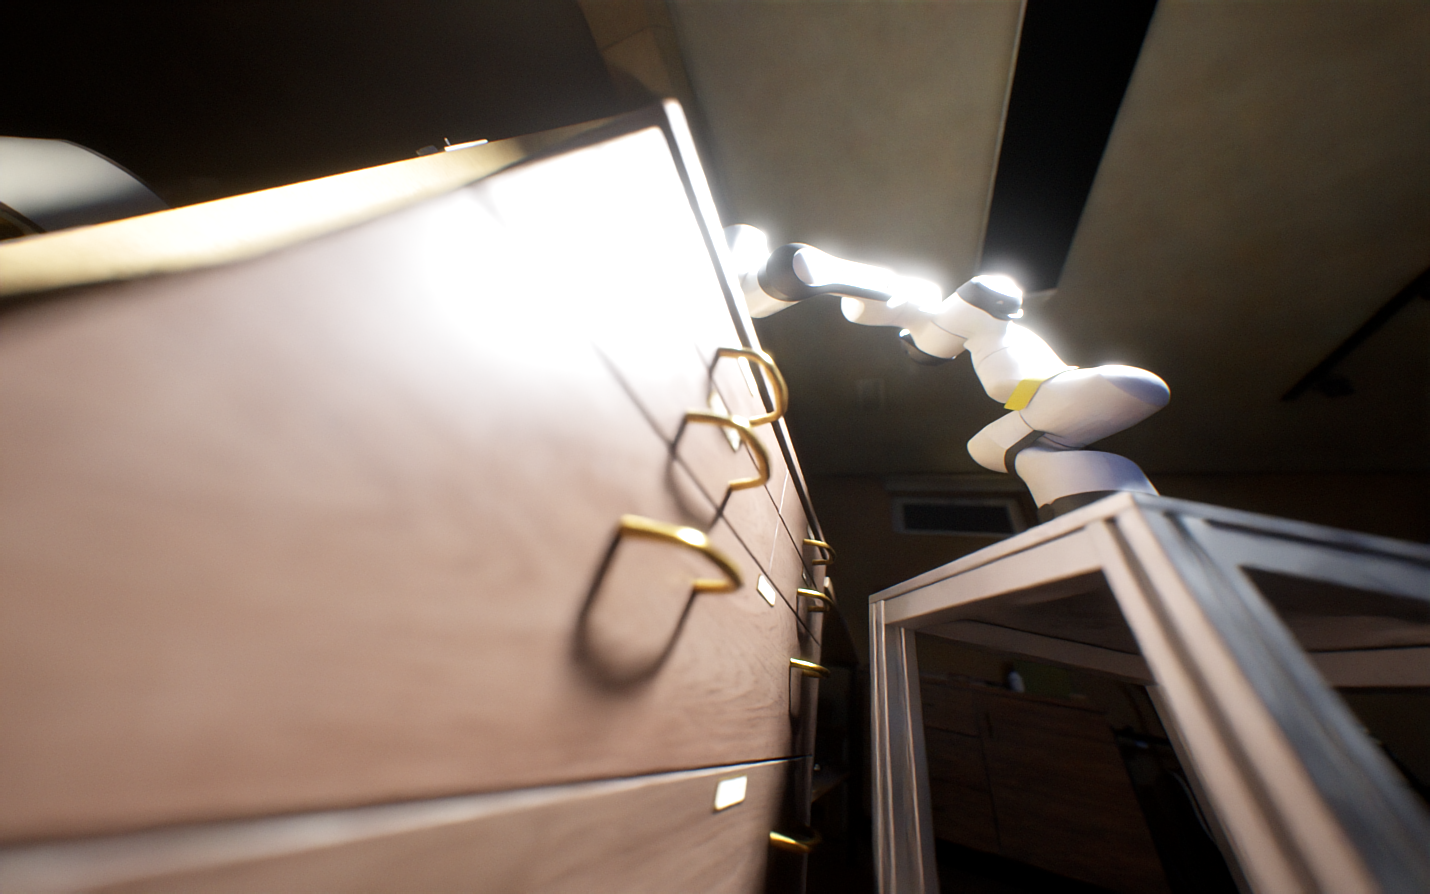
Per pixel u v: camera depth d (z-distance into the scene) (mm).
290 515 88
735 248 623
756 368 426
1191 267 1622
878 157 1518
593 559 180
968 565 393
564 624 162
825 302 2078
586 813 169
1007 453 595
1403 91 1148
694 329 293
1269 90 1195
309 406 92
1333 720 176
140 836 74
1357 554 247
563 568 163
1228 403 2116
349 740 96
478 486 130
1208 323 1793
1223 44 1141
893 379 2427
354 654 98
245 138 1942
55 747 62
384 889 101
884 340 2204
